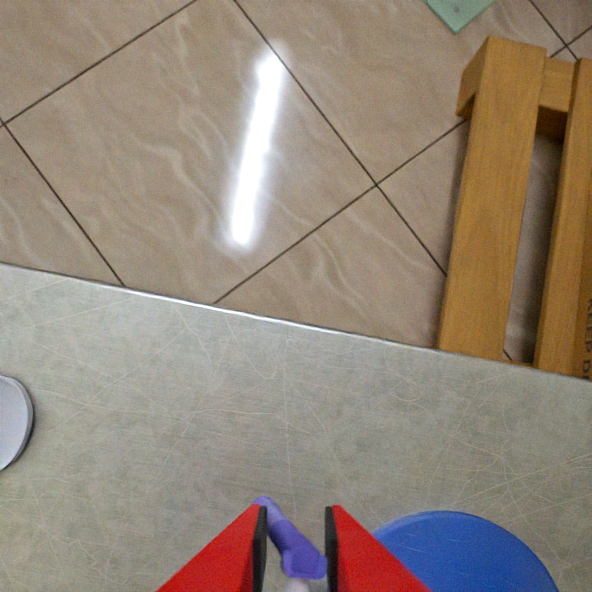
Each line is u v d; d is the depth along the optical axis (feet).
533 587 1.010
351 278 3.613
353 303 3.598
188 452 1.064
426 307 3.632
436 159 3.739
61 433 1.050
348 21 3.790
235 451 1.070
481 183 3.333
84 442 1.051
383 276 3.631
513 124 3.386
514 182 3.350
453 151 3.754
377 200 3.679
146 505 1.048
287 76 3.718
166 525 1.047
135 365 1.072
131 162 3.581
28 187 3.515
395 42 3.800
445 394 1.112
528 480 1.108
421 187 3.711
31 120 3.559
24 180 3.517
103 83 3.618
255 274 3.573
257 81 3.699
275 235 3.604
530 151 3.377
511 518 1.097
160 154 3.600
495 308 3.262
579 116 3.425
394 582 0.446
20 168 3.523
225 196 3.605
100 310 1.078
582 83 3.448
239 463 1.069
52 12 3.640
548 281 3.324
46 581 1.022
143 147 3.596
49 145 3.552
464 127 3.777
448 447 1.102
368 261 3.633
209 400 1.076
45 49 3.612
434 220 3.695
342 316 3.584
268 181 3.636
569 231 3.345
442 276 3.661
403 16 3.824
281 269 3.585
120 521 1.042
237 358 1.088
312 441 1.083
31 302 1.069
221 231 3.580
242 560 0.489
